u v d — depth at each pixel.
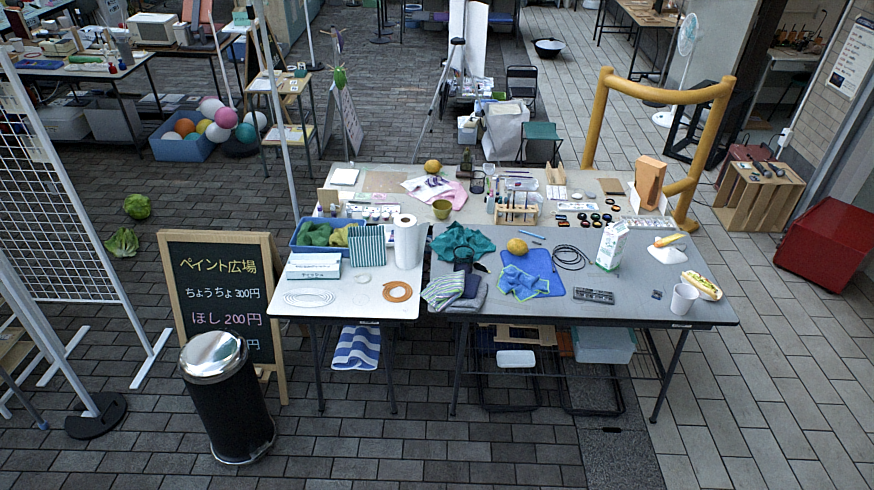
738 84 4.727
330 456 2.328
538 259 2.267
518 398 2.589
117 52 4.149
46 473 2.245
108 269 2.354
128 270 3.278
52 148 1.998
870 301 3.209
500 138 4.342
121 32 4.554
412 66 6.319
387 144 4.702
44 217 3.700
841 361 2.828
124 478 2.232
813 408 2.587
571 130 5.013
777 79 5.259
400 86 5.812
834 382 2.716
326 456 2.328
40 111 4.362
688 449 2.394
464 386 2.640
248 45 4.494
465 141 4.718
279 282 2.177
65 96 5.353
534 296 2.082
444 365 2.740
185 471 2.260
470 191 2.767
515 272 2.142
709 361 2.804
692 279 2.113
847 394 2.659
